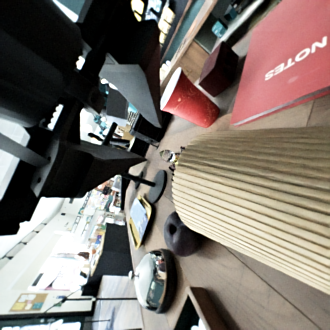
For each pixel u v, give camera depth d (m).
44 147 0.077
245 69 0.224
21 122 0.058
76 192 0.073
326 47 0.126
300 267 0.055
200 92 0.242
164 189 0.363
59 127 0.068
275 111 0.158
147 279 0.194
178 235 0.163
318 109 0.123
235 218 0.071
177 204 0.109
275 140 0.068
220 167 0.080
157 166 0.497
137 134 0.606
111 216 4.134
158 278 0.192
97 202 8.643
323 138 0.056
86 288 4.218
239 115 0.196
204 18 1.095
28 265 4.456
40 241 5.541
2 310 3.219
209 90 0.292
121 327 2.151
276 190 0.056
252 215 0.063
